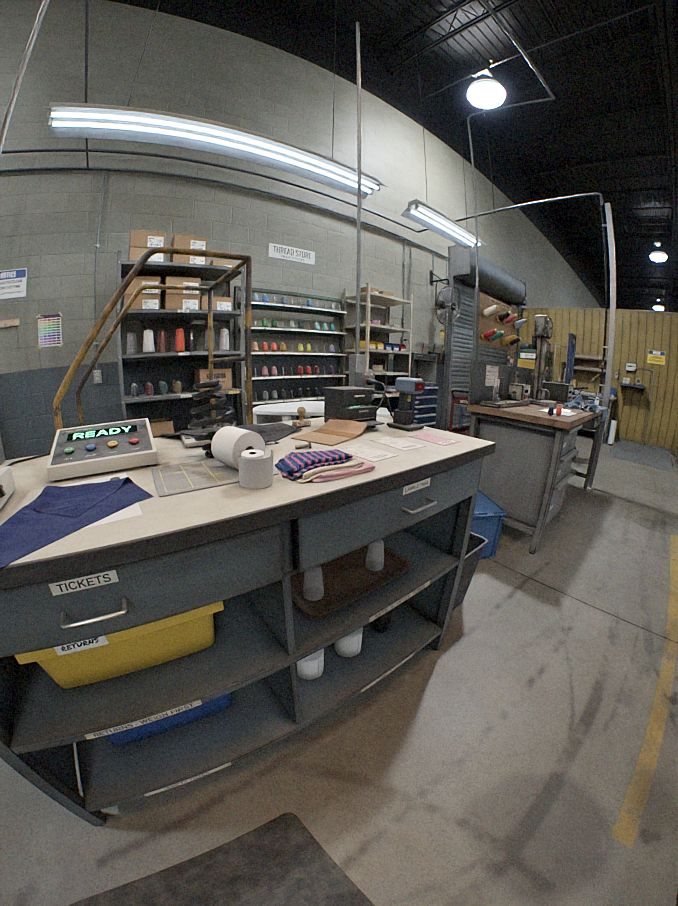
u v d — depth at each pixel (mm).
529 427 1759
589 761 555
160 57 1634
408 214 2615
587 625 1158
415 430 1083
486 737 754
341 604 801
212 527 438
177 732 660
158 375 2746
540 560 1739
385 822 521
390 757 730
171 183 2292
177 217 2440
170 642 578
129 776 487
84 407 2387
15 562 278
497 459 2011
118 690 485
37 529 355
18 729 309
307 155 1758
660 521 2004
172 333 2731
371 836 482
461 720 836
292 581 918
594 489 2813
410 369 4111
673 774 374
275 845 446
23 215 1593
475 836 438
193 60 1831
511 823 449
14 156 1317
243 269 2544
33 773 287
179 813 493
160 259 2203
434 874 355
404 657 995
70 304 2105
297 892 323
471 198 4949
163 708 472
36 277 1851
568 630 1158
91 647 450
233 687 559
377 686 1012
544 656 1047
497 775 612
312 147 2983
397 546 1122
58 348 2134
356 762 719
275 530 521
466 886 308
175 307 2391
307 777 666
